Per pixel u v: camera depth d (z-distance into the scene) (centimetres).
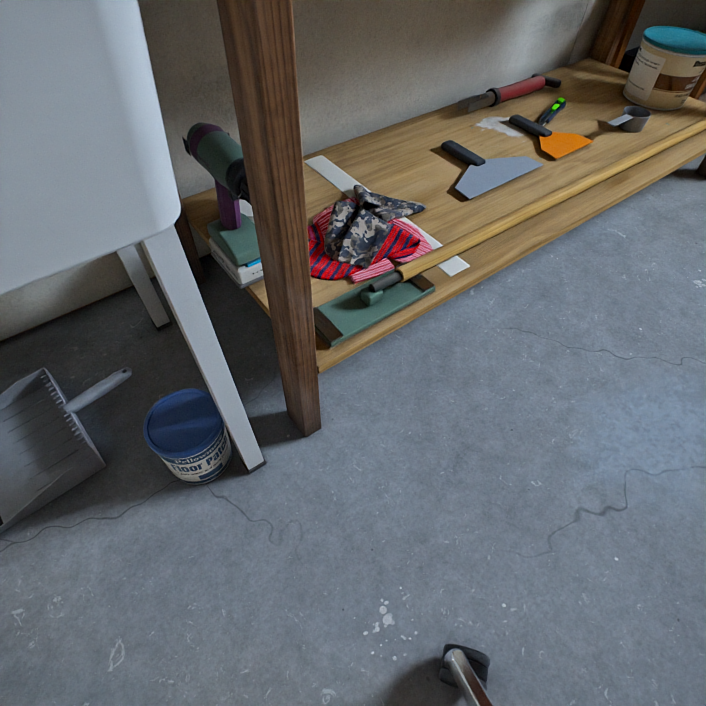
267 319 105.7
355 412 90.9
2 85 27.5
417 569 73.1
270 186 47.3
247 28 36.8
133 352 99.2
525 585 71.9
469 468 83.9
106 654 65.3
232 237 80.3
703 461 85.4
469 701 54.8
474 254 91.6
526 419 90.5
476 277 87.6
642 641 67.2
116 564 72.8
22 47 26.9
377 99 118.5
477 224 97.7
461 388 94.8
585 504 80.0
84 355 98.5
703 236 127.8
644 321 107.2
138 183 36.7
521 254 92.8
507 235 95.6
